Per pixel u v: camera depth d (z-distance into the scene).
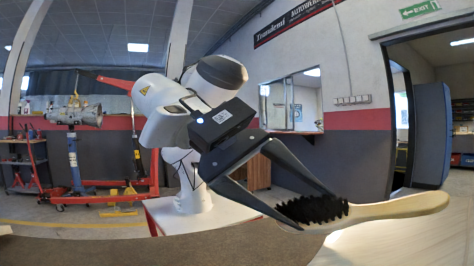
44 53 3.977
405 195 1.955
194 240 0.374
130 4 2.816
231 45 4.463
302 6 2.345
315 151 2.298
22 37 1.552
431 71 3.104
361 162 1.749
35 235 0.801
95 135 2.316
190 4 2.877
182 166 0.789
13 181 1.520
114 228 1.312
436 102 1.969
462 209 0.201
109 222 1.403
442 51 2.370
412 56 2.432
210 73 0.330
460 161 2.714
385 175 1.509
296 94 6.262
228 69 0.332
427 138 2.090
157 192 1.930
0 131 1.470
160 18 3.577
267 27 3.129
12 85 1.573
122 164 2.483
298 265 0.276
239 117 0.203
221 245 0.359
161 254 0.300
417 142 2.220
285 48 2.751
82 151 2.209
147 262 0.263
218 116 0.198
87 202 1.522
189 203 0.794
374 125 1.644
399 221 0.222
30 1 1.624
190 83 0.353
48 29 2.814
